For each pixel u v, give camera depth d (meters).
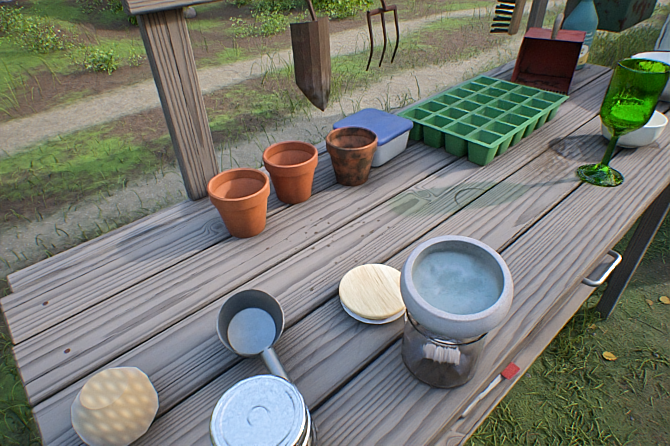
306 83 0.733
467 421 1.011
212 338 0.512
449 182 0.773
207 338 0.512
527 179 0.774
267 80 3.618
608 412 1.257
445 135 0.840
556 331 1.210
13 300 0.571
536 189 0.747
